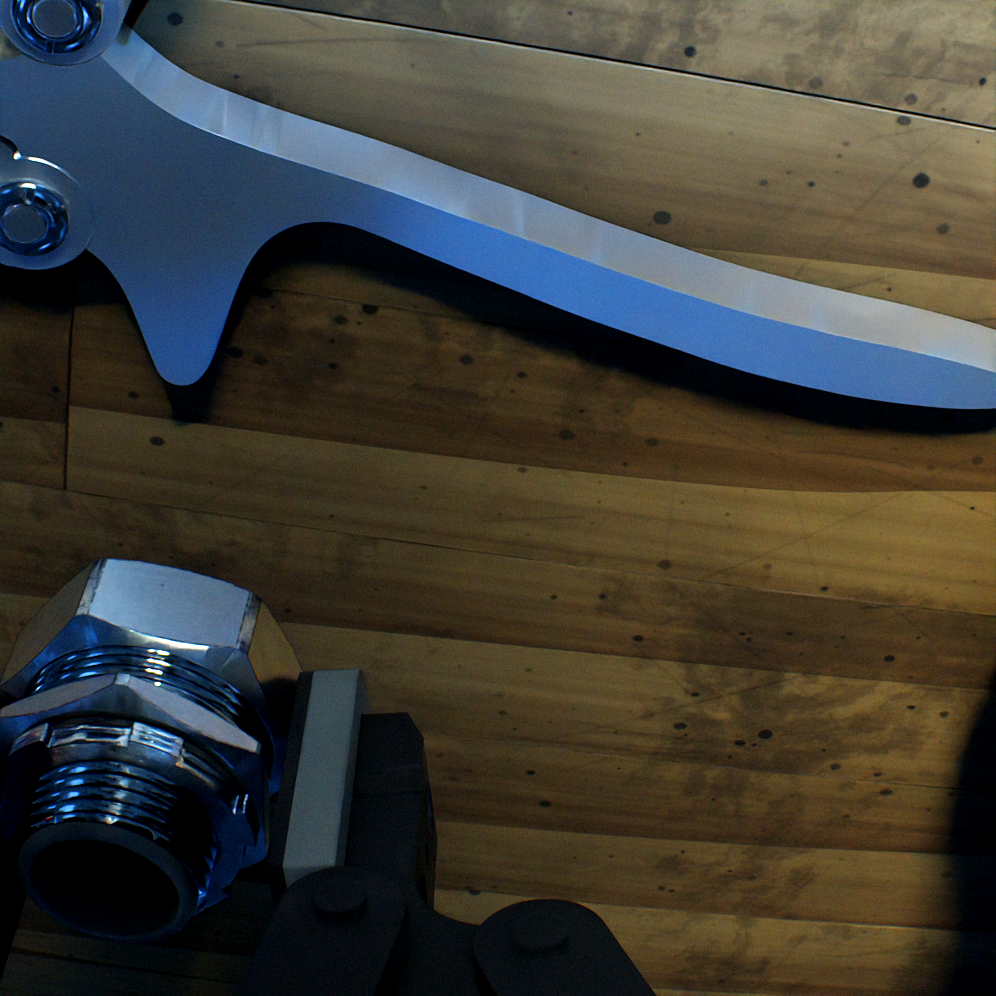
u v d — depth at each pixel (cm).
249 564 29.5
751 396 27.6
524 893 34.7
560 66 24.3
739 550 29.4
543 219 25.0
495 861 34.1
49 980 36.8
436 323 26.7
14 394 27.4
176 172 23.7
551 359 27.1
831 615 30.3
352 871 17.0
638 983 15.4
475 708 31.5
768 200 25.6
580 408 27.7
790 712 31.7
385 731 20.0
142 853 17.9
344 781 18.5
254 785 19.1
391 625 30.3
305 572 29.6
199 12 23.7
